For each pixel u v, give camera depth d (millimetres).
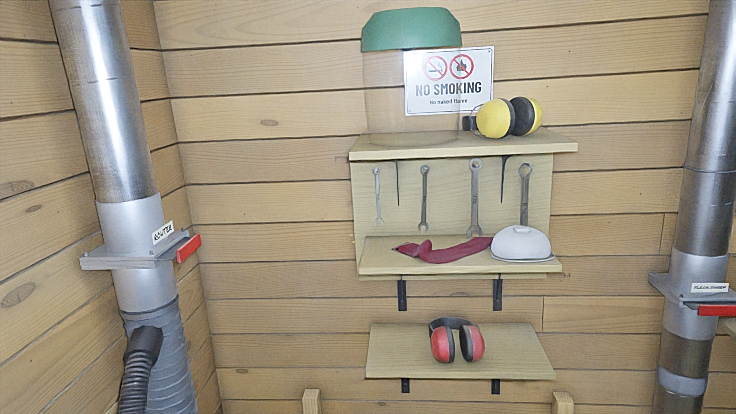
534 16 1067
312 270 1294
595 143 1135
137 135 815
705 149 1013
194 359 1277
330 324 1338
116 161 796
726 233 1046
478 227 1167
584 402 1342
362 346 1350
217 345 1389
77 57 745
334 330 1343
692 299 1071
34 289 751
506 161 1147
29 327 740
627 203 1171
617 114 1113
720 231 1042
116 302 951
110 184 804
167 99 1177
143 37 1078
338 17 1100
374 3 1085
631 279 1226
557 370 1320
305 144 1193
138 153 819
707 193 1028
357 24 1101
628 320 1260
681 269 1100
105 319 916
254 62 1145
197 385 1291
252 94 1173
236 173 1231
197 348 1296
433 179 1174
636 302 1243
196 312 1294
